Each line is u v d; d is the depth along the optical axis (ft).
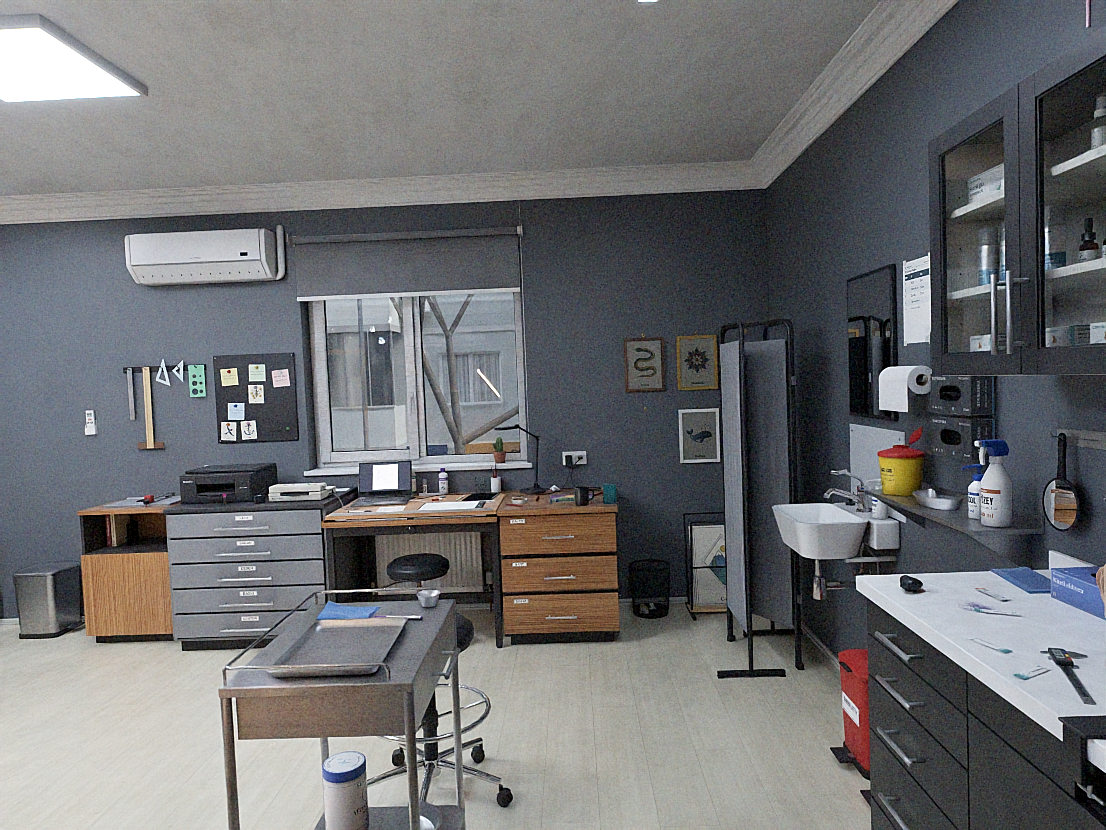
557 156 13.337
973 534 6.291
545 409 14.807
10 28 7.732
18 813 8.248
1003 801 4.250
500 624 12.719
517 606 12.674
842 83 9.971
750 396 11.864
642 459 14.807
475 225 14.668
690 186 14.454
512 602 12.673
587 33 8.625
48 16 7.753
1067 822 3.690
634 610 14.222
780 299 13.798
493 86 10.061
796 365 12.980
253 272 14.360
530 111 11.052
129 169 13.085
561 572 12.627
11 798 8.566
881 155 9.193
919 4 7.796
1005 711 4.195
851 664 8.473
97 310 14.938
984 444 6.368
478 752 8.924
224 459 15.018
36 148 11.799
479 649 12.741
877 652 5.975
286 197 14.580
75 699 11.313
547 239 14.646
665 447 14.784
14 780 8.970
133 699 11.226
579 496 12.670
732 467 11.702
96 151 12.059
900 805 5.651
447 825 6.321
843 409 10.816
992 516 6.374
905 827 5.278
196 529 12.957
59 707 11.043
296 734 4.860
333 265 14.702
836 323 10.963
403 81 9.775
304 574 12.947
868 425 9.925
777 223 13.799
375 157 12.967
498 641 12.734
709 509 14.821
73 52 8.342
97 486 15.111
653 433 14.776
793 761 8.684
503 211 14.641
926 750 5.185
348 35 8.438
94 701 11.210
